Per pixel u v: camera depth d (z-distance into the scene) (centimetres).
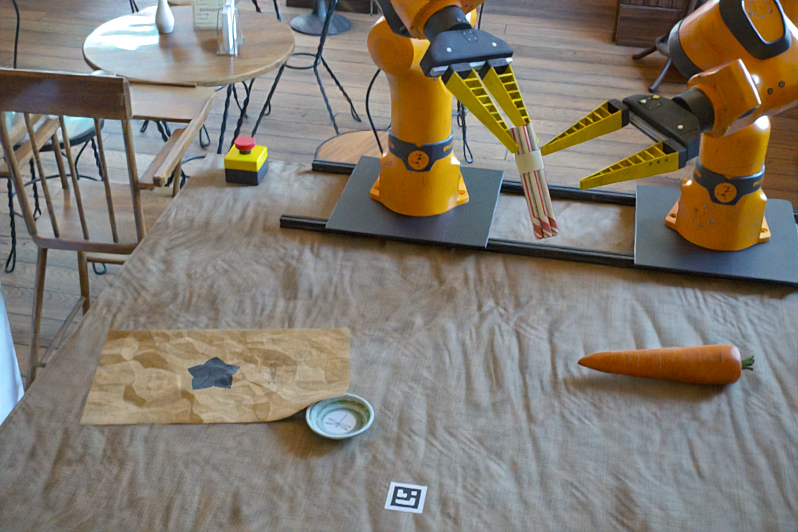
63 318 325.8
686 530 139.4
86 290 304.0
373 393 161.0
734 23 139.1
